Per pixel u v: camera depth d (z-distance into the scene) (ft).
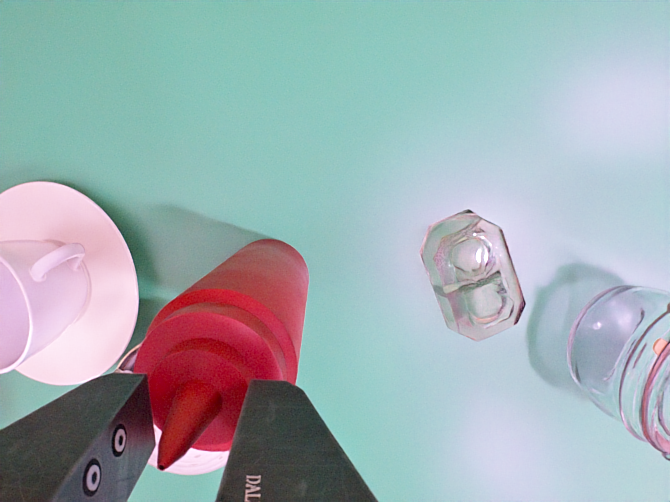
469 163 0.944
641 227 0.985
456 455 1.047
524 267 0.984
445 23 0.897
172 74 0.886
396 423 1.025
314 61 0.898
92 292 0.918
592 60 0.921
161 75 0.885
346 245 0.957
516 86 0.923
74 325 0.927
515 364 1.018
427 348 1.000
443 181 0.947
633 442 1.078
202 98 0.898
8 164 0.892
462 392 1.021
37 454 0.244
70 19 0.852
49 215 0.885
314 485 0.249
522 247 0.977
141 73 0.882
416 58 0.906
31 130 0.885
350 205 0.945
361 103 0.915
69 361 0.926
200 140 0.910
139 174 0.914
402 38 0.898
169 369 0.376
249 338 0.406
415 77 0.912
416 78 0.912
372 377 1.004
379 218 0.952
